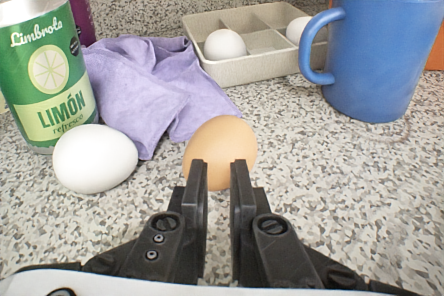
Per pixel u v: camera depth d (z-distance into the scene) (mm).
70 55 177
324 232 130
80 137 156
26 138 185
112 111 210
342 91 198
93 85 237
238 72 247
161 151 198
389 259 113
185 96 199
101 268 62
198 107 234
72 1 242
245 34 304
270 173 170
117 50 266
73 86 182
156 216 80
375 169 157
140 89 216
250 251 71
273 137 197
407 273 107
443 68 233
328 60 211
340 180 156
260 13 367
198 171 105
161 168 184
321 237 128
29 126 176
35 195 171
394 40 157
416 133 176
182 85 261
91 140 156
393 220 128
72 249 137
